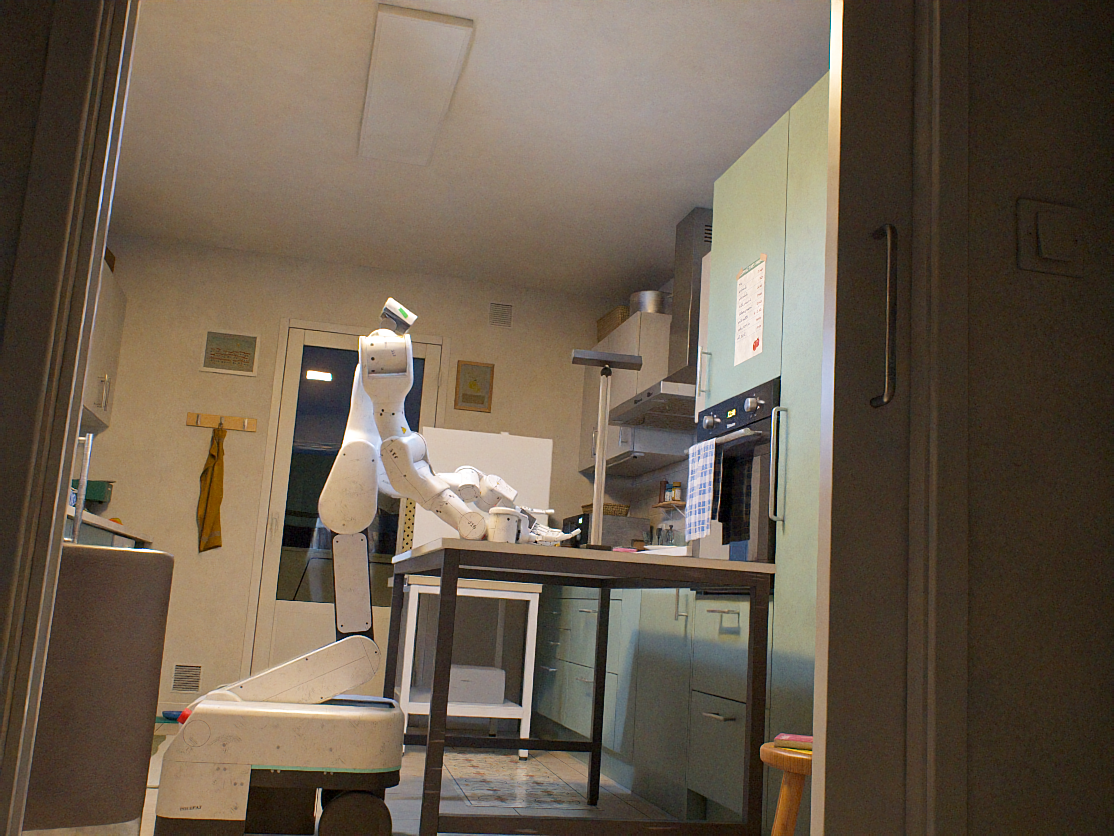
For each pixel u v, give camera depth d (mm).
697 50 3601
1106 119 1349
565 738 5220
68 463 1082
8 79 1058
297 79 3996
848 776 1178
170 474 5797
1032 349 1274
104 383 5313
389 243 5781
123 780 1738
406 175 4834
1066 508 1252
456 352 6253
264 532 5861
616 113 4096
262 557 5839
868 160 1302
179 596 5715
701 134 4225
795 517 2878
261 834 3072
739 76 3754
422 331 6226
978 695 1191
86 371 1103
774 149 3280
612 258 5779
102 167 1083
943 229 1255
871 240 1286
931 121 1291
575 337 6430
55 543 1068
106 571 1749
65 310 1039
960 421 1222
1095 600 1242
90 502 5598
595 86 3896
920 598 1198
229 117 4359
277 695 2923
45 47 1070
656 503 5878
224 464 5868
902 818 1185
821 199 2925
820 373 2823
